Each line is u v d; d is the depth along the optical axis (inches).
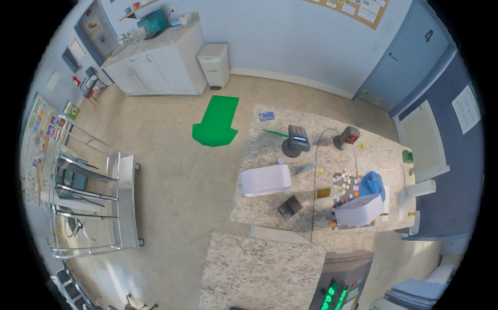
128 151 60.30
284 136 29.07
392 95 55.18
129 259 42.63
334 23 34.26
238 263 11.39
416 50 20.90
